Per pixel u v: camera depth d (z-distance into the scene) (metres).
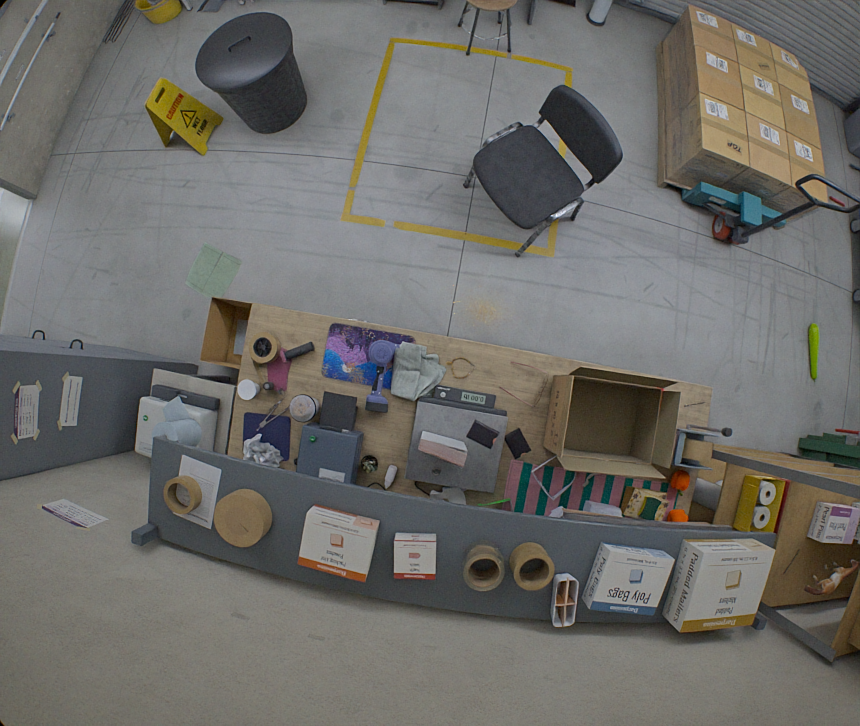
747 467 1.588
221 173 2.778
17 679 0.445
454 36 2.805
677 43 2.442
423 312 2.753
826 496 1.293
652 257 2.764
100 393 1.774
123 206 2.774
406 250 2.763
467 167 2.777
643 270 2.761
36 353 1.322
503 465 1.835
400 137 2.782
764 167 2.171
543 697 0.847
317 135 2.783
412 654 0.980
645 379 1.536
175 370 2.458
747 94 2.185
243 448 1.832
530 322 2.752
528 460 1.836
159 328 2.751
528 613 1.202
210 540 1.207
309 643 0.939
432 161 2.778
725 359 2.747
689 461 1.805
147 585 0.964
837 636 0.849
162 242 2.766
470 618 1.216
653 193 2.775
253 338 1.796
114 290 2.758
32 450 1.334
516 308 2.754
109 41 2.819
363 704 0.754
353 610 1.150
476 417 1.782
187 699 0.620
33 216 2.776
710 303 2.757
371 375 1.841
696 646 1.079
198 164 2.780
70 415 1.567
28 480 1.266
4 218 2.777
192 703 0.614
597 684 0.904
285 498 1.211
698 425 1.839
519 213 2.309
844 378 2.744
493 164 2.302
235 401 1.841
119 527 1.224
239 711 0.638
